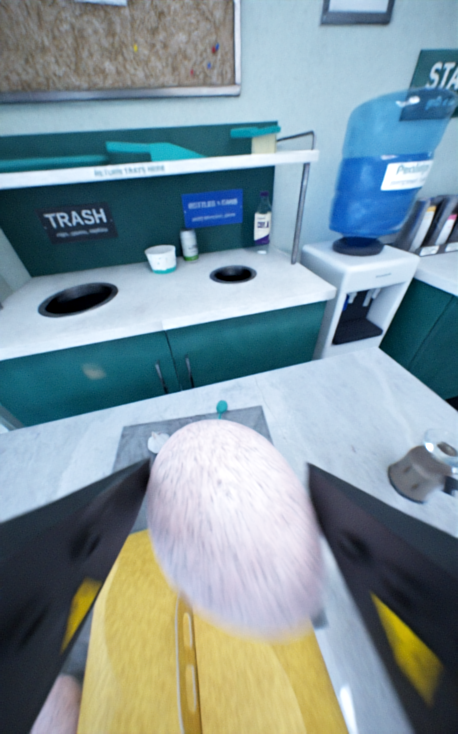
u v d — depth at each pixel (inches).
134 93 27.27
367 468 18.94
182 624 9.00
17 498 18.85
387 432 21.25
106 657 9.76
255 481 2.80
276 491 2.84
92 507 2.32
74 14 23.28
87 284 32.49
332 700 9.26
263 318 28.04
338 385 25.94
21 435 23.47
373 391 24.98
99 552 2.44
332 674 11.53
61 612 1.98
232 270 34.73
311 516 3.06
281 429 22.16
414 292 37.47
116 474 2.97
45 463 21.01
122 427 23.41
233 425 3.61
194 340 27.57
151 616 10.11
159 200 34.39
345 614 13.01
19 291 32.39
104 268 37.89
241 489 2.70
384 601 1.97
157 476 3.12
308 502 3.24
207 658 9.04
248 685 8.53
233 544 2.46
